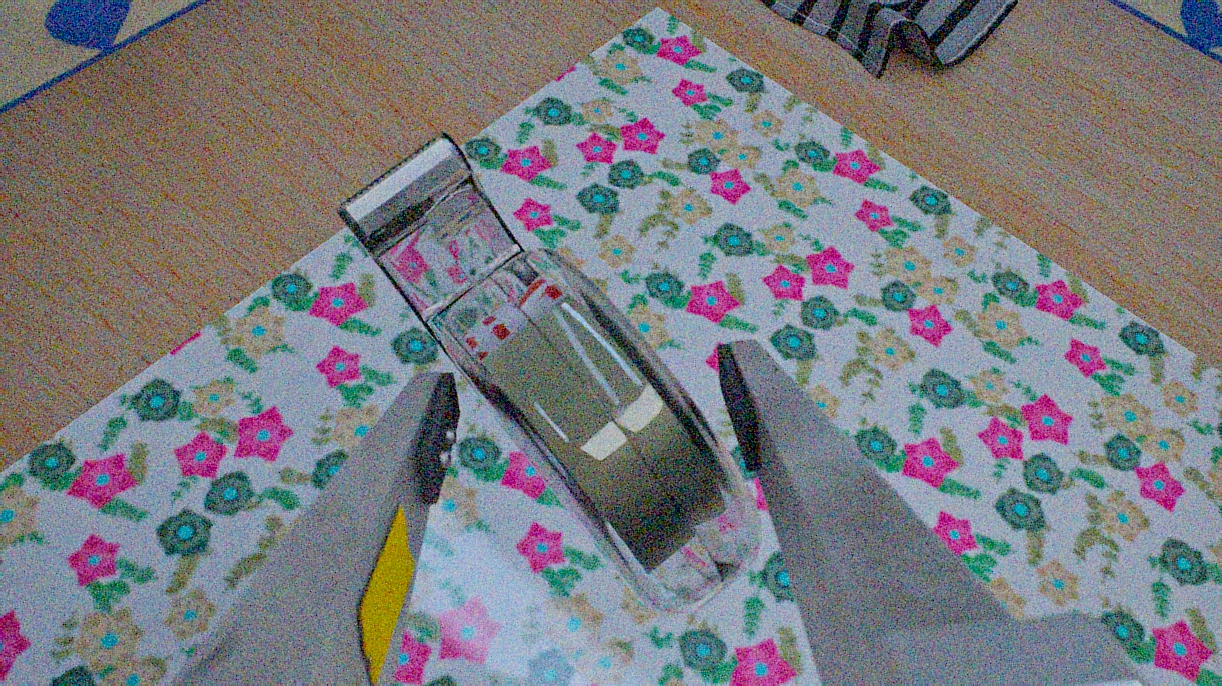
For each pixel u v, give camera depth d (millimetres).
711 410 474
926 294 520
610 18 617
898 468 465
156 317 479
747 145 566
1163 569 449
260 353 470
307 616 104
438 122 560
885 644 85
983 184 569
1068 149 589
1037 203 564
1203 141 602
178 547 418
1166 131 604
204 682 94
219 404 455
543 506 441
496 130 557
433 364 475
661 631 416
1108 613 436
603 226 527
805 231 536
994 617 92
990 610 93
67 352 465
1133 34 651
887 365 495
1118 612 436
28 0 512
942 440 475
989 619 92
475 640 408
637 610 420
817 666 119
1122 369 505
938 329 509
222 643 101
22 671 387
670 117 573
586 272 510
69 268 489
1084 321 520
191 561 415
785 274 520
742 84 592
